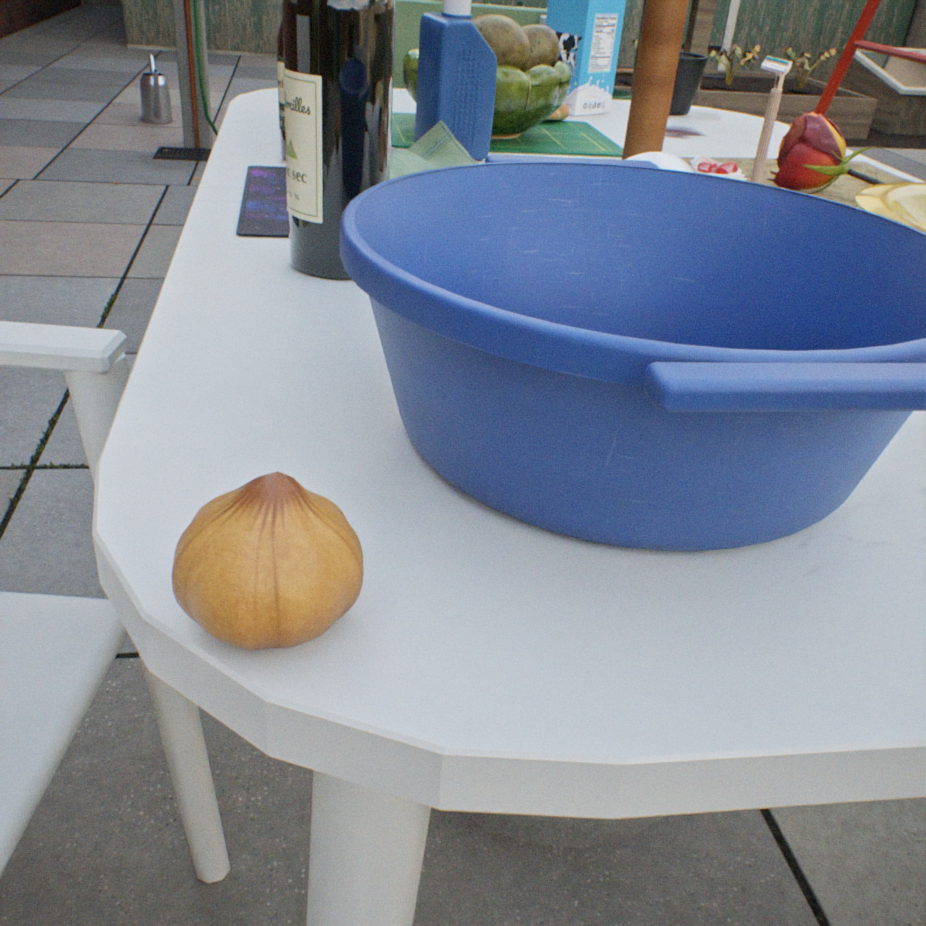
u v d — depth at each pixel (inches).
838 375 12.05
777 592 15.21
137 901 40.38
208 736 48.64
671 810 12.52
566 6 52.36
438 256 20.89
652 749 12.06
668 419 13.39
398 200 19.54
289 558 12.20
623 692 12.94
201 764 37.84
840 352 12.65
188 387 20.24
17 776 25.30
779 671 13.54
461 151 41.03
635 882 42.84
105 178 144.57
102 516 15.78
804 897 42.81
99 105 194.70
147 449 17.82
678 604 14.75
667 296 22.79
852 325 19.83
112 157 156.62
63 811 44.09
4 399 79.44
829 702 13.05
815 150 38.44
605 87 54.81
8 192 134.08
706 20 117.94
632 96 34.35
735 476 14.21
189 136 166.57
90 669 29.05
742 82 240.55
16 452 72.06
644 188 22.33
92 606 31.56
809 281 20.84
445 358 14.62
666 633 14.11
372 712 12.28
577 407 13.66
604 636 13.95
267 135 43.71
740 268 21.92
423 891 41.69
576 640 13.82
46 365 27.87
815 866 44.29
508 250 22.16
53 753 26.29
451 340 14.23
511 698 12.68
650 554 15.91
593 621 14.24
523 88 43.06
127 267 110.59
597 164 22.23
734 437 13.60
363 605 14.19
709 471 14.10
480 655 13.39
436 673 13.01
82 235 119.43
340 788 18.35
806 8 293.59
